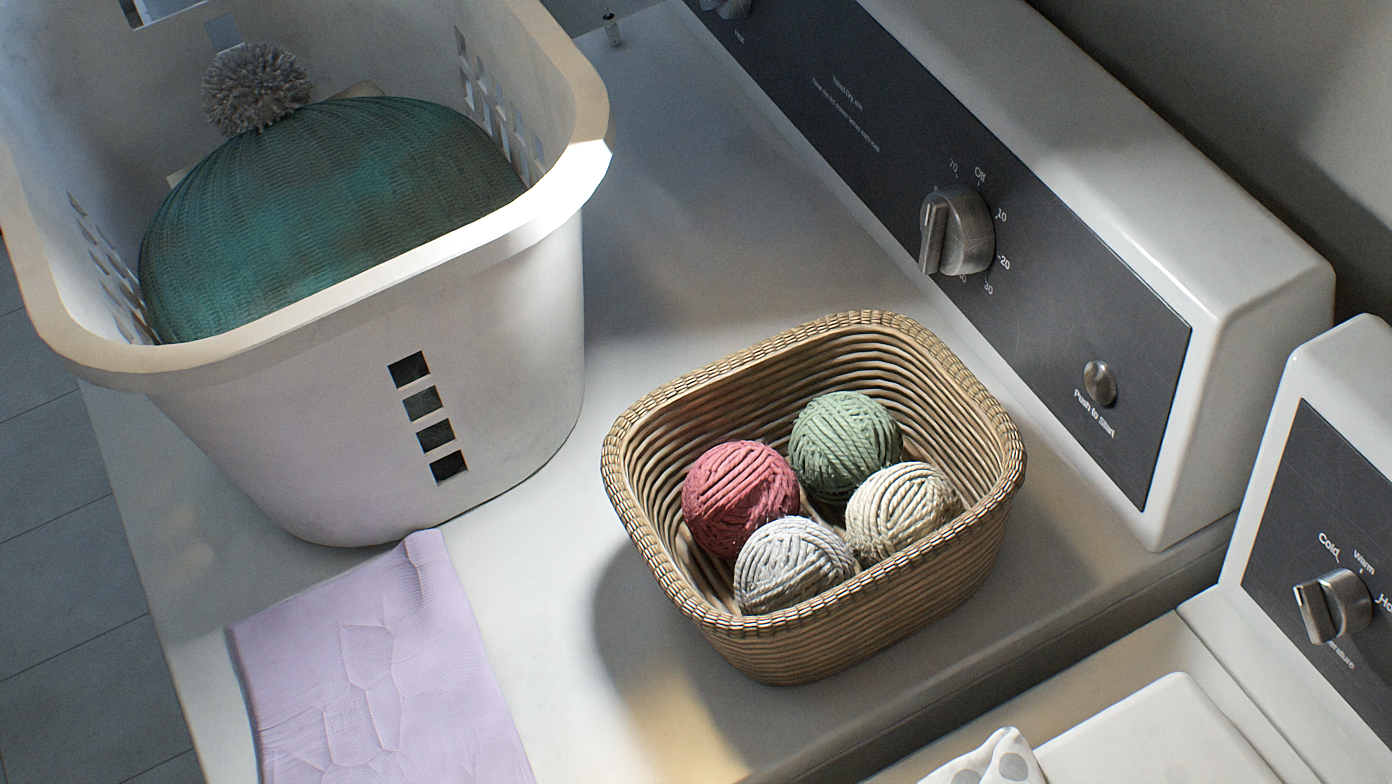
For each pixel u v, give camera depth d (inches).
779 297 49.46
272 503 43.53
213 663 43.12
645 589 42.99
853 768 40.54
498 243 38.48
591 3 76.64
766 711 40.11
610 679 41.29
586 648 42.00
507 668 41.89
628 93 56.91
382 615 43.38
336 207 45.84
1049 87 44.01
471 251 38.26
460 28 49.07
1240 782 36.16
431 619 42.91
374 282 37.83
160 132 51.83
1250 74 43.34
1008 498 38.97
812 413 42.80
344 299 37.58
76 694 88.08
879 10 47.77
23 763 85.52
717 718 40.15
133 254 50.06
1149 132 42.33
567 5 80.60
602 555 43.90
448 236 38.56
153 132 51.69
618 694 40.97
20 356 106.51
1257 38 42.38
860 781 38.71
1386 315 42.36
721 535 41.50
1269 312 38.24
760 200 52.42
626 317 49.72
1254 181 45.31
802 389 44.19
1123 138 42.31
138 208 51.26
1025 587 41.53
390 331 39.63
